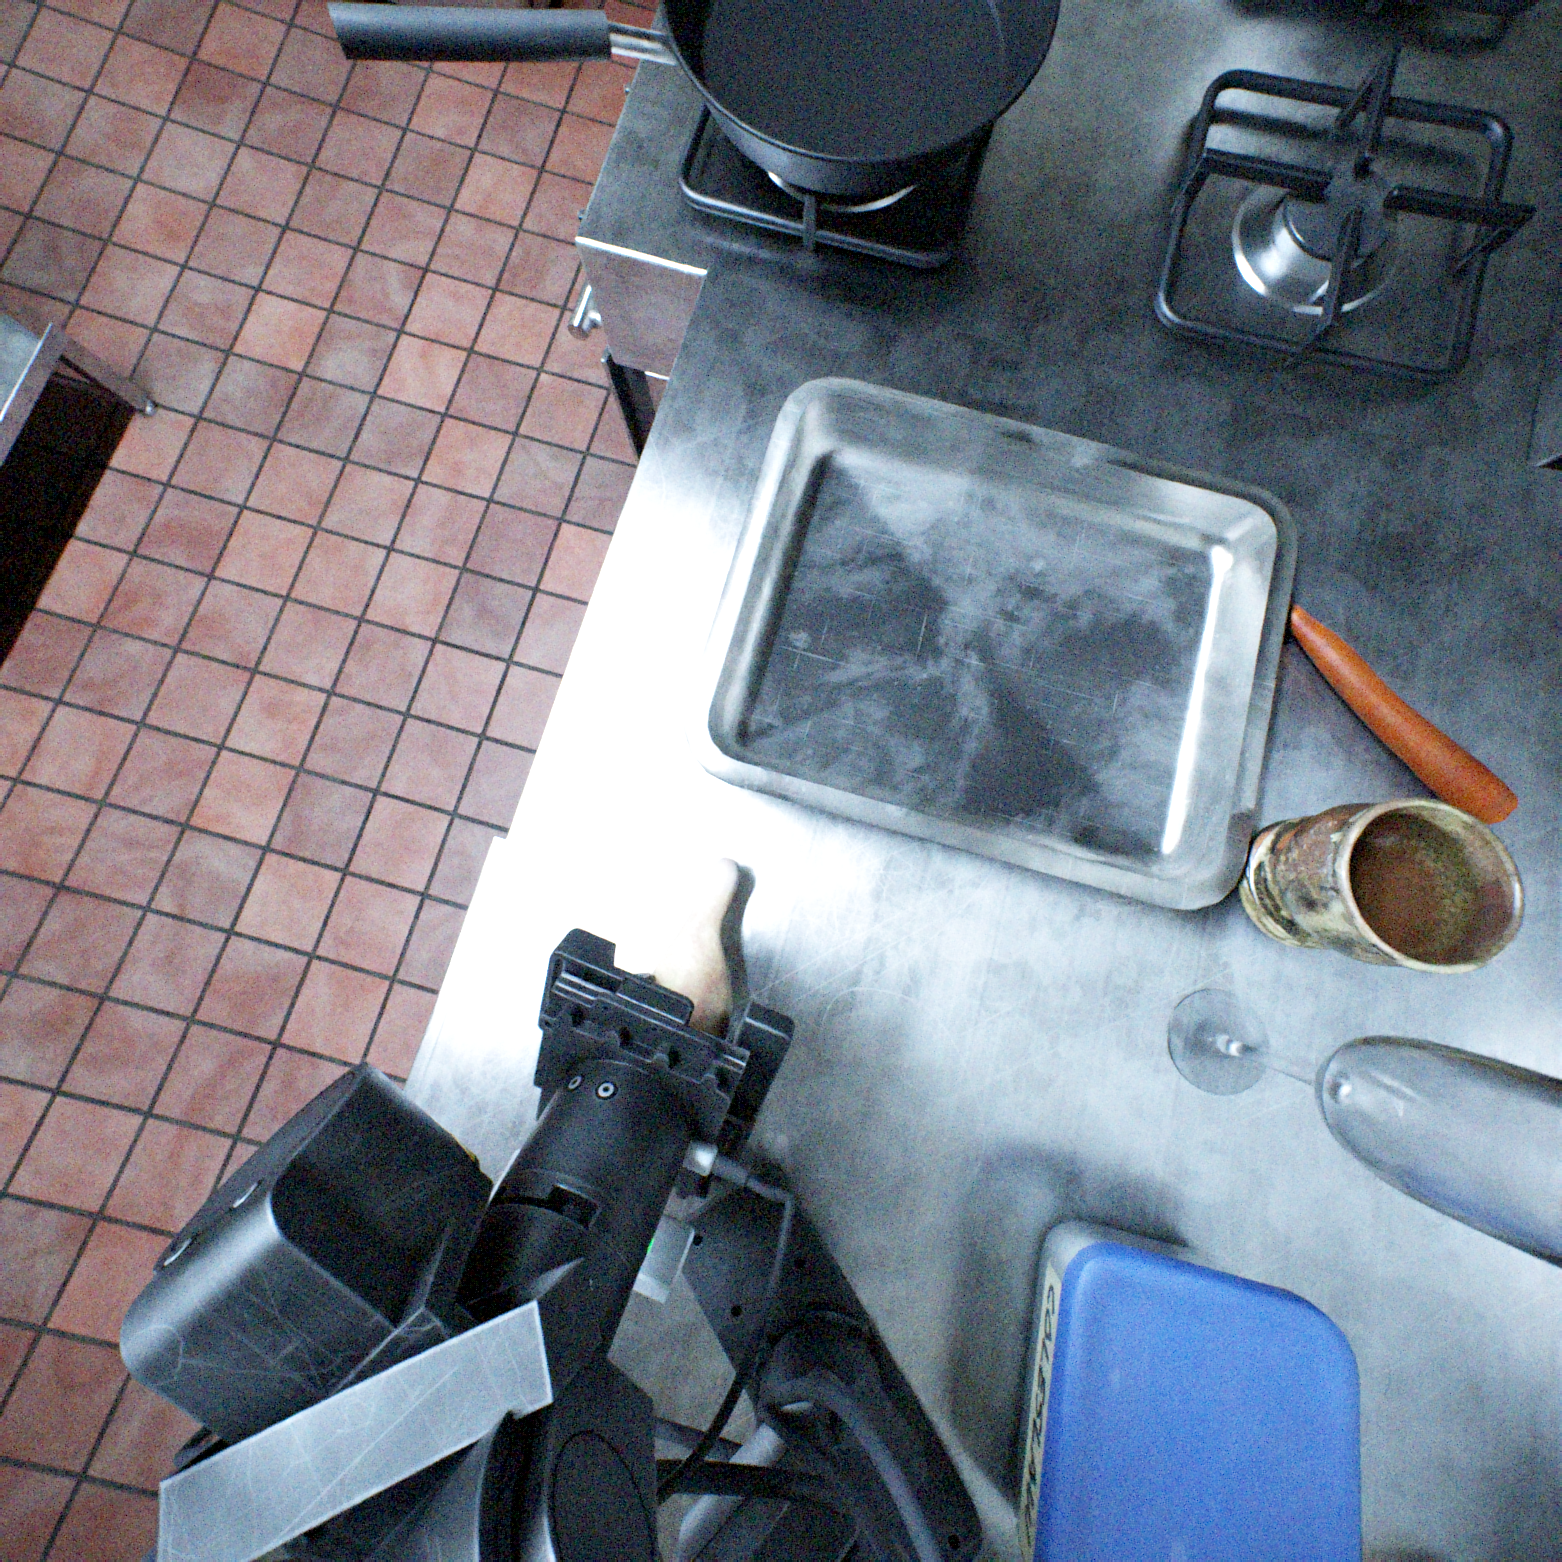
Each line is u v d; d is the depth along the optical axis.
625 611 0.462
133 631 1.382
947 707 0.452
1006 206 0.548
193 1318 0.161
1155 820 0.442
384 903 1.298
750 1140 0.406
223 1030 1.258
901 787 0.443
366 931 1.289
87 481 1.435
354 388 1.487
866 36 0.515
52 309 1.500
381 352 1.500
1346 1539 0.314
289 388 1.481
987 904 0.432
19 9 1.619
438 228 1.556
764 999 0.420
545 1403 0.161
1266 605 0.427
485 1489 0.144
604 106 1.618
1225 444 0.490
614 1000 0.272
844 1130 0.408
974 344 0.501
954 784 0.444
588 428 1.477
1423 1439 0.387
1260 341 0.512
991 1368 0.388
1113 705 0.454
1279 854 0.395
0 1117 1.228
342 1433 0.160
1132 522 0.474
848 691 0.453
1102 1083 0.414
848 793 0.403
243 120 1.590
